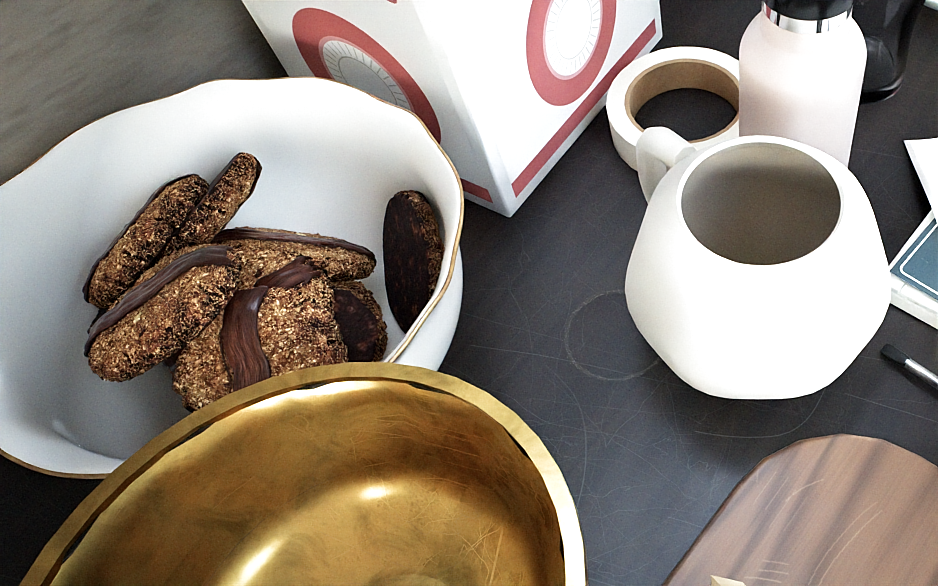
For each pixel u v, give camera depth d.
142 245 0.381
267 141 0.443
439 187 0.400
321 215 0.475
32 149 0.439
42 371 0.382
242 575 0.302
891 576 0.381
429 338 0.375
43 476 0.425
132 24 0.452
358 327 0.391
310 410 0.288
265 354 0.357
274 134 0.439
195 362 0.354
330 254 0.430
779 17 0.393
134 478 0.264
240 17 0.500
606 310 0.476
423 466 0.315
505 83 0.451
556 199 0.519
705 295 0.354
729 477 0.422
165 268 0.365
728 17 0.610
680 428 0.436
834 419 0.439
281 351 0.358
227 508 0.292
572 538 0.250
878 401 0.444
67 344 0.402
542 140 0.508
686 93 0.569
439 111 0.448
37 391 0.370
